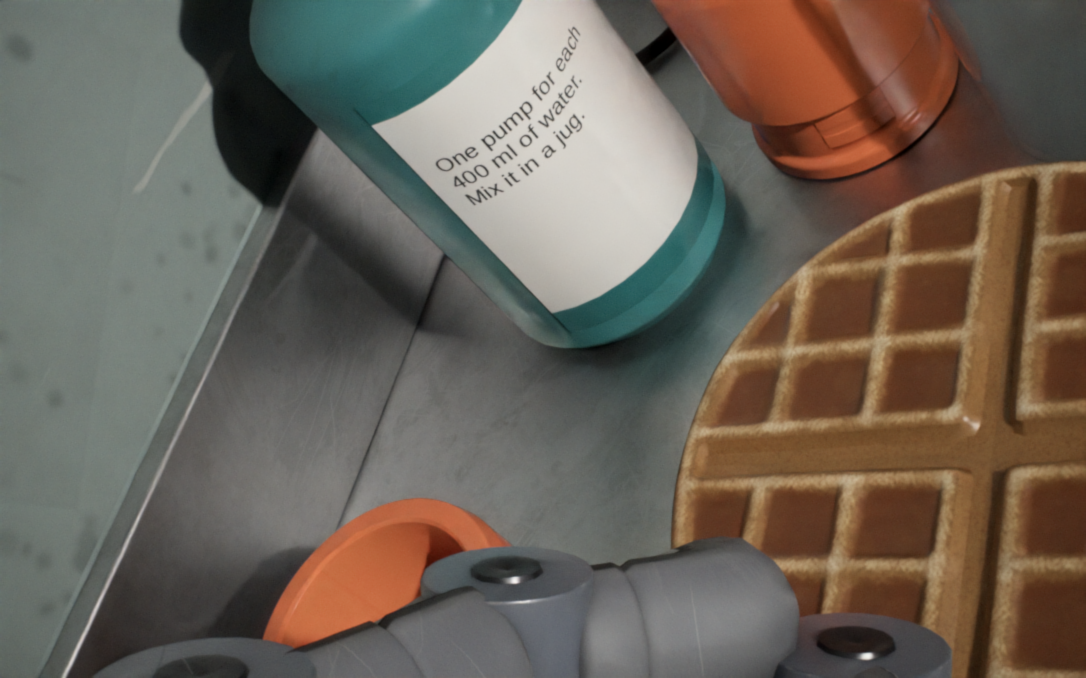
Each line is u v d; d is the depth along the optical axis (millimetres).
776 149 496
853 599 351
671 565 139
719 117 537
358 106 412
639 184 457
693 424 407
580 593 132
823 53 442
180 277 494
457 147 423
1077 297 364
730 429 399
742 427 397
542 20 418
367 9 395
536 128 427
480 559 140
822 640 144
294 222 517
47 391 450
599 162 444
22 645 438
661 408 472
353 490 532
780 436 389
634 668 134
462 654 123
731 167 518
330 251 530
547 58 421
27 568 441
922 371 377
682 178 472
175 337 490
